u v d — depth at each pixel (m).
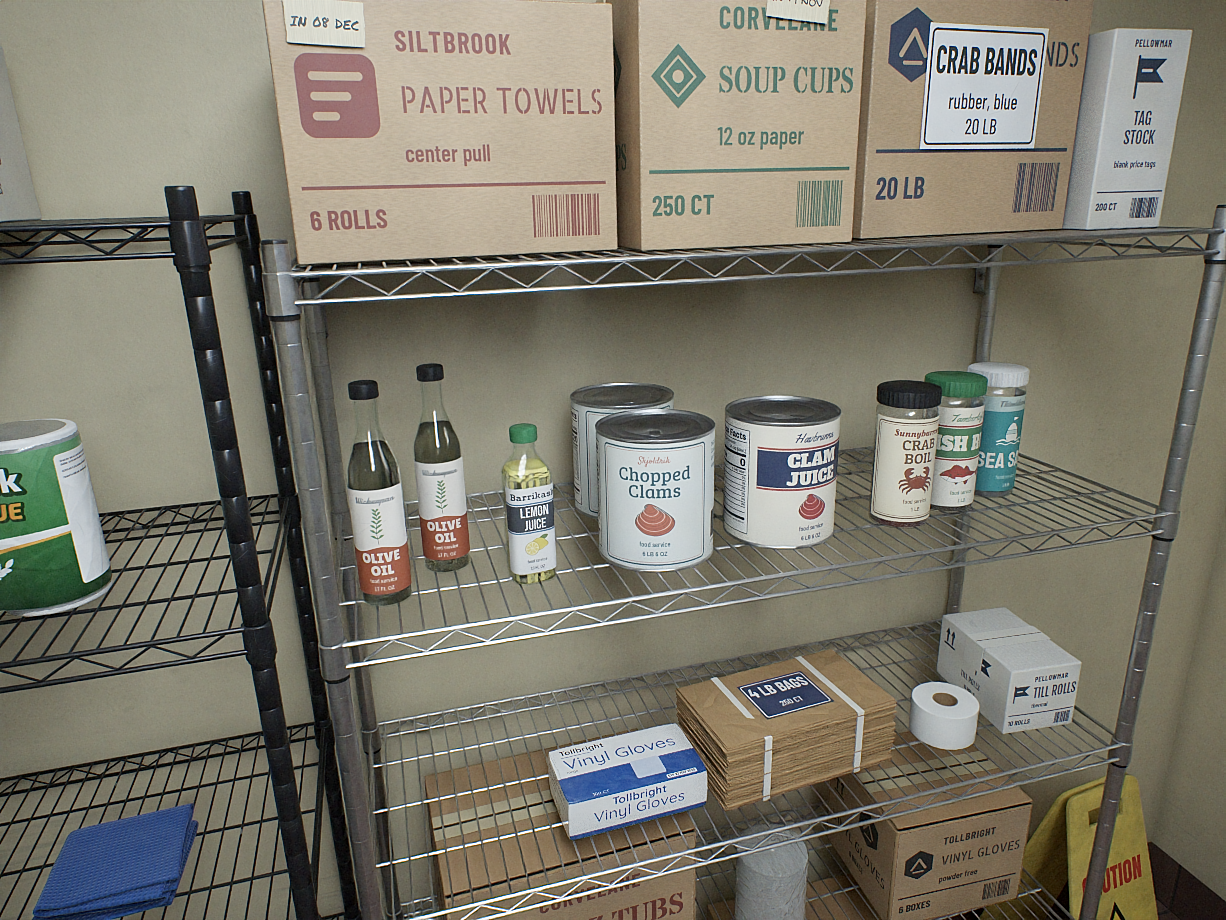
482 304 1.296
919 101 1.023
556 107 0.899
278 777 0.930
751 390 1.473
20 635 1.246
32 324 1.133
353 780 0.957
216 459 0.814
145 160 1.115
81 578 0.918
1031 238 1.004
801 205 0.966
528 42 0.871
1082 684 1.942
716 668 1.629
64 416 1.177
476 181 0.893
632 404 1.194
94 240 1.105
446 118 0.865
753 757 1.194
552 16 0.872
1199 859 2.065
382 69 0.833
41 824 1.340
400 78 0.840
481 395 1.338
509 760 1.419
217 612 1.320
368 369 1.276
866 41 0.994
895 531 1.655
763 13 0.891
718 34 0.886
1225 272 1.103
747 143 0.928
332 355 1.255
